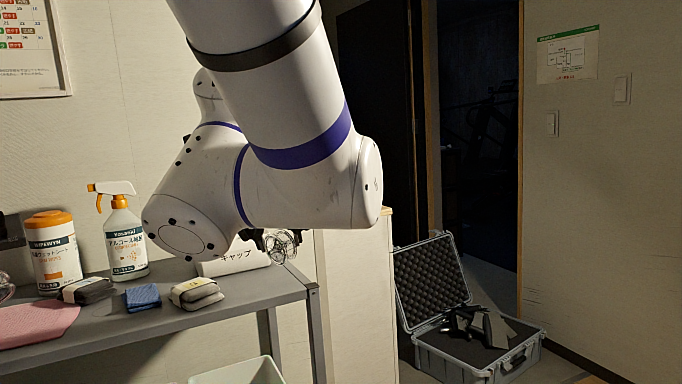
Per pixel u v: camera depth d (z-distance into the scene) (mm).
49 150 988
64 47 967
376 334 1554
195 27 282
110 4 998
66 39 973
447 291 2285
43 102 971
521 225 2209
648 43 1559
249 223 472
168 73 1069
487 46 7217
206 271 945
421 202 3057
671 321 1620
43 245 897
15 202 975
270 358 1225
